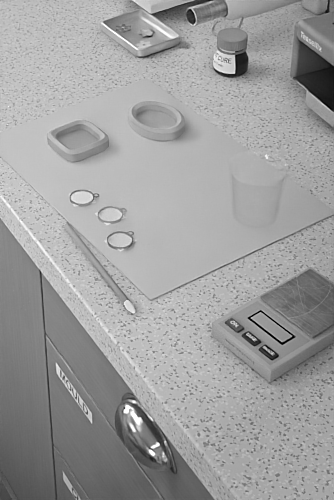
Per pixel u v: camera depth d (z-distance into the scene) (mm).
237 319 990
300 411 919
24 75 1411
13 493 1741
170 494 1070
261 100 1325
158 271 1076
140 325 1017
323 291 1009
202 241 1109
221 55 1367
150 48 1427
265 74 1375
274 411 921
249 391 941
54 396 1341
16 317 1424
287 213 1138
